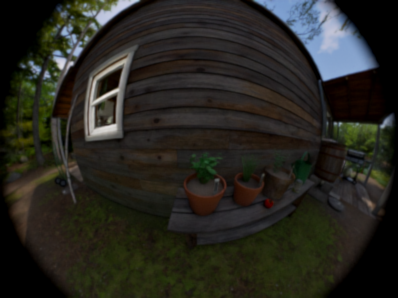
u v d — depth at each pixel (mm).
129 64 372
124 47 300
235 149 596
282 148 603
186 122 542
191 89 494
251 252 278
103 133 506
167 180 636
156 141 566
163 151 587
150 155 590
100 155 577
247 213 333
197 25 286
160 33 305
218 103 516
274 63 386
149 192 676
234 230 443
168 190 663
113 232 330
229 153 600
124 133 545
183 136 565
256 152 606
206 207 323
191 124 545
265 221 432
